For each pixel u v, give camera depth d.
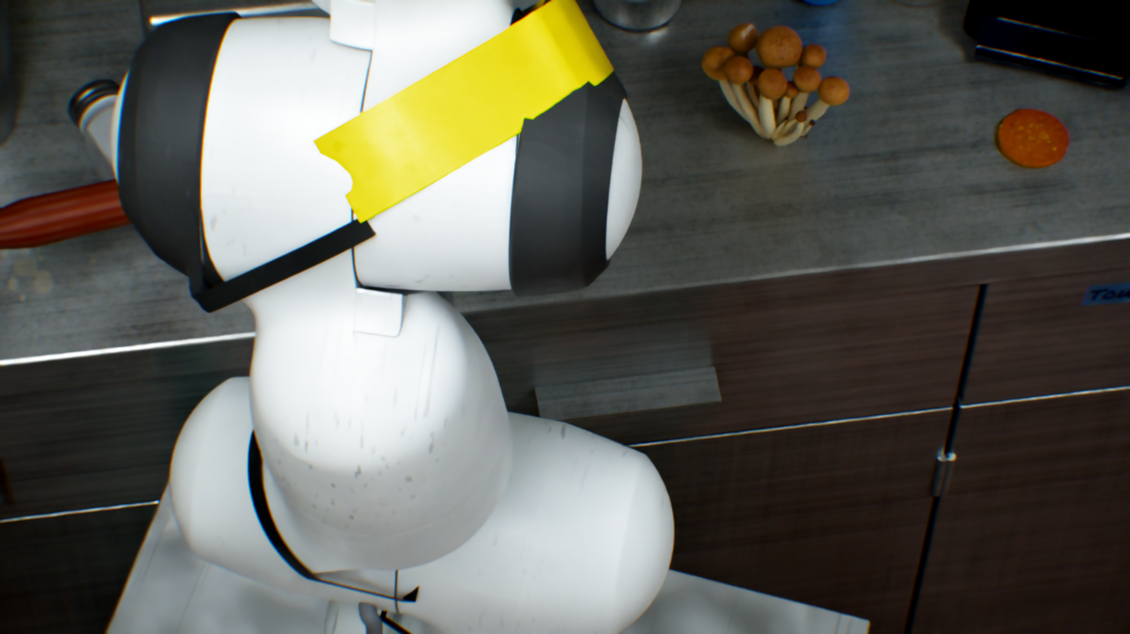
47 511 2.223
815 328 2.180
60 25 2.221
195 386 2.122
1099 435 2.358
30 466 2.172
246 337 2.077
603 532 1.534
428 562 1.460
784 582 2.472
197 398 2.135
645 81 2.204
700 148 2.171
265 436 1.334
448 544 1.442
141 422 2.148
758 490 2.349
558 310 2.105
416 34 1.266
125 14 2.228
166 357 2.080
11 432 2.134
